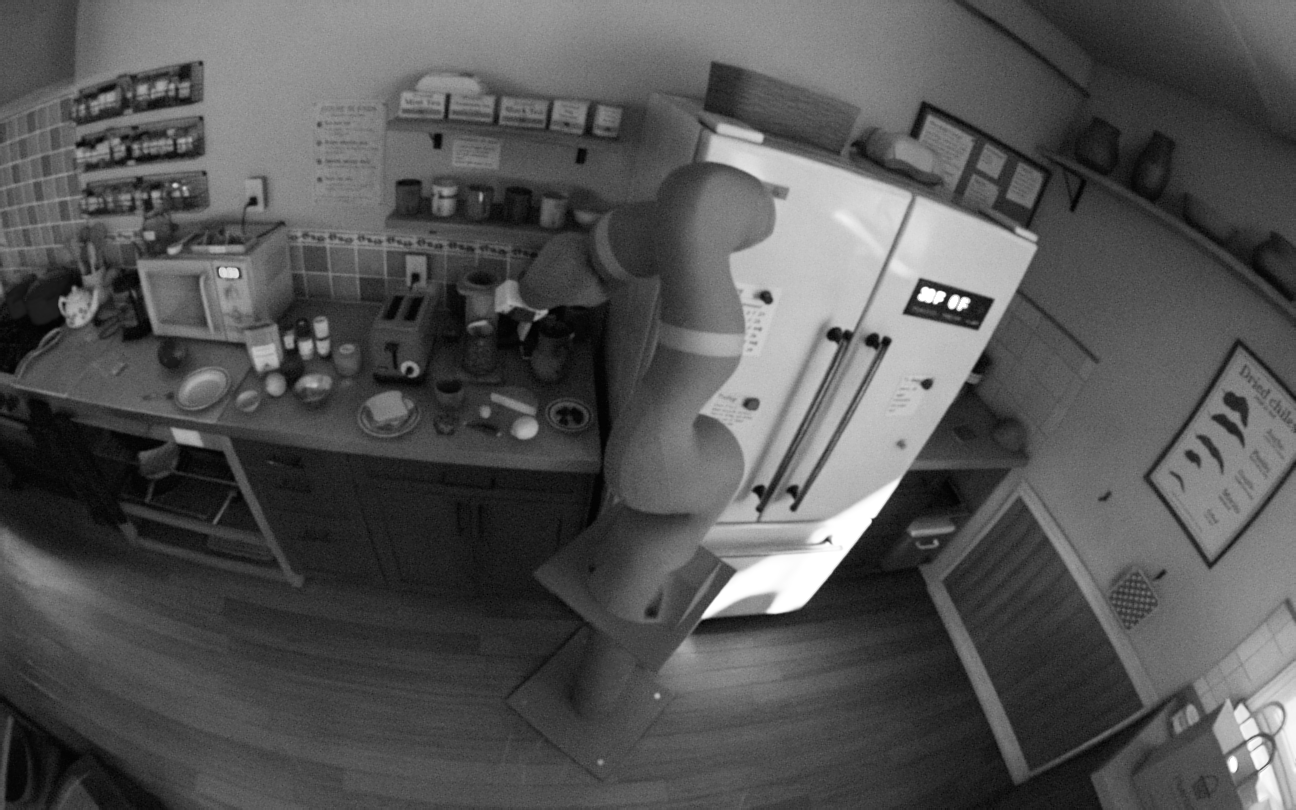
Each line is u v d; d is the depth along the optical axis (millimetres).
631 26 1272
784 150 867
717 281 708
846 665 1913
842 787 1452
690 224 665
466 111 1229
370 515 1381
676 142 1029
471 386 1447
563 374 1534
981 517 2085
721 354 752
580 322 1708
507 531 1517
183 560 1434
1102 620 1324
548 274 960
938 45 1376
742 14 1284
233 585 1470
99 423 970
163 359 1051
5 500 989
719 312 729
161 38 852
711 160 838
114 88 838
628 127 1469
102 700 794
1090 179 1398
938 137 1587
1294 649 494
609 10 1232
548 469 1328
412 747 1283
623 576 946
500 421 1363
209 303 1179
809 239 961
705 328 735
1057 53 1379
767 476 1385
